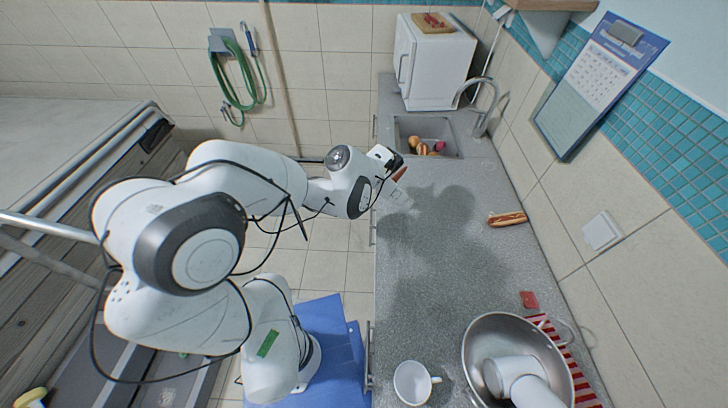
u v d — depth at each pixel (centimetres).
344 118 202.7
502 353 66.5
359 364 139.7
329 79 179.4
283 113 201.8
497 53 124.6
